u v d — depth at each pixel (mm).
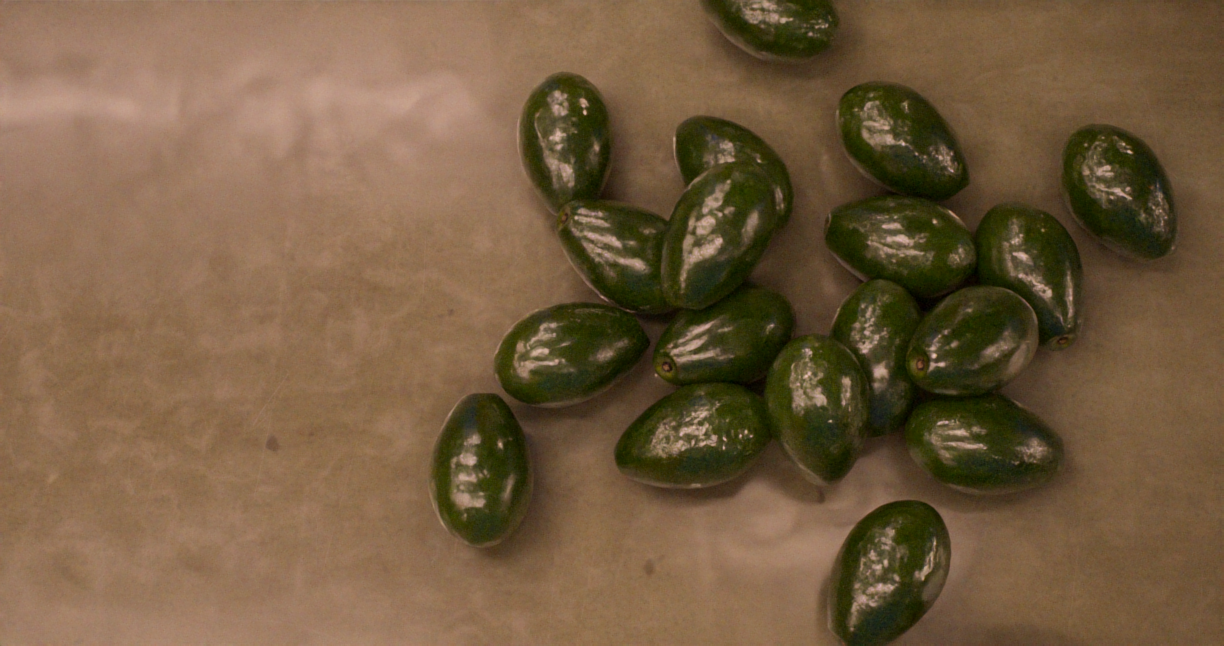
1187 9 1169
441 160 1138
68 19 1181
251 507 1055
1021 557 1035
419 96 1155
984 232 1058
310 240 1119
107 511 1056
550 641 1022
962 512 1046
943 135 1072
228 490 1059
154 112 1154
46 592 1038
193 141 1146
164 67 1167
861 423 984
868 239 1052
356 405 1077
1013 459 997
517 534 1046
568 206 1061
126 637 1028
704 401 1004
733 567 1036
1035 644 1017
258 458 1066
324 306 1102
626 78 1157
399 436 1070
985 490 1012
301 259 1114
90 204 1131
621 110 1149
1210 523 1041
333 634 1026
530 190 1129
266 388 1083
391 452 1066
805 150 1136
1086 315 1091
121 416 1078
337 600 1033
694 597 1030
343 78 1161
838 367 972
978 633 1020
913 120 1065
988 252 1050
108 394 1083
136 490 1060
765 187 1011
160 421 1076
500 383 1037
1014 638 1018
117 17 1181
